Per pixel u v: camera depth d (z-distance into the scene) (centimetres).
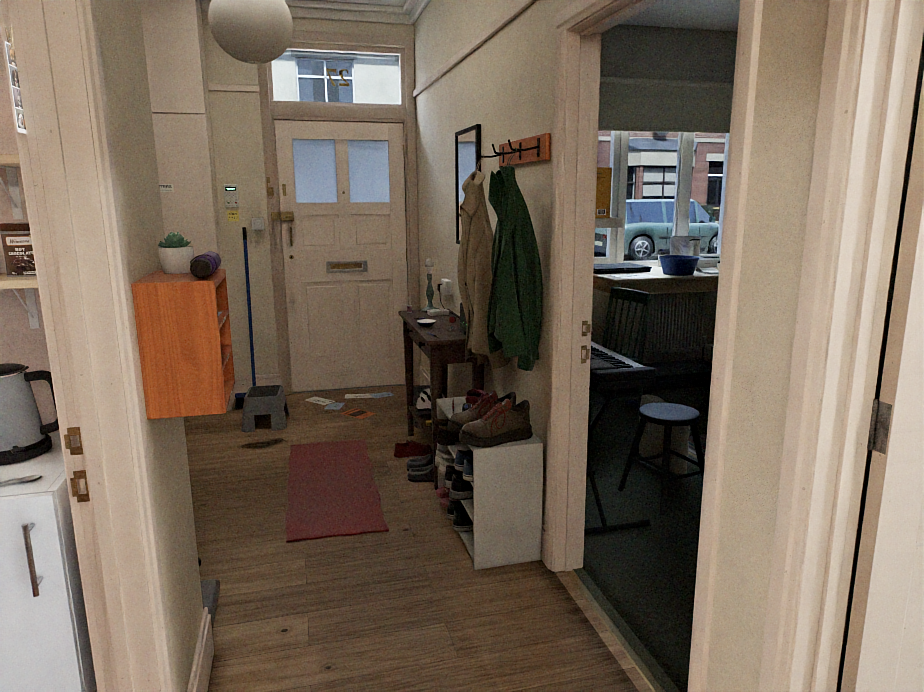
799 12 124.6
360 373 526.0
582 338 250.0
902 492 129.6
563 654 220.3
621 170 559.4
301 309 503.9
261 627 235.0
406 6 455.5
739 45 139.7
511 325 255.3
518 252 250.5
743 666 153.0
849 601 153.4
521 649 222.9
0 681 149.2
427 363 509.0
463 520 290.3
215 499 334.9
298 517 314.2
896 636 137.7
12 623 147.3
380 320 521.9
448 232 414.1
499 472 264.0
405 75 489.5
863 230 119.1
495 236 258.9
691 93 545.9
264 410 431.1
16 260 160.9
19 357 177.2
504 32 288.1
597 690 204.3
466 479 267.7
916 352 123.1
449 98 390.6
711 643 164.8
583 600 249.6
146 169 172.2
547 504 267.0
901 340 122.0
